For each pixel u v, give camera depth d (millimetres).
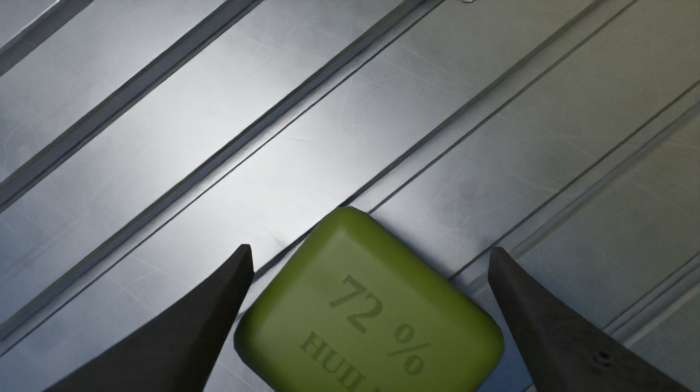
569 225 163
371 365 116
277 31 178
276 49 177
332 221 122
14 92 184
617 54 167
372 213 169
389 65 173
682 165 162
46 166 191
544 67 180
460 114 178
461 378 114
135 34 182
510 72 171
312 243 122
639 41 166
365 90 173
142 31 182
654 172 162
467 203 167
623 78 166
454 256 165
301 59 176
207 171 184
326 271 119
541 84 168
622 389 80
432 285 118
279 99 175
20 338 188
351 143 172
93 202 178
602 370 85
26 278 178
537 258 163
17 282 178
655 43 166
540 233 168
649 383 81
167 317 104
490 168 167
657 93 164
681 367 156
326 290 118
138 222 180
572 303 161
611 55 167
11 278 178
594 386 81
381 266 118
